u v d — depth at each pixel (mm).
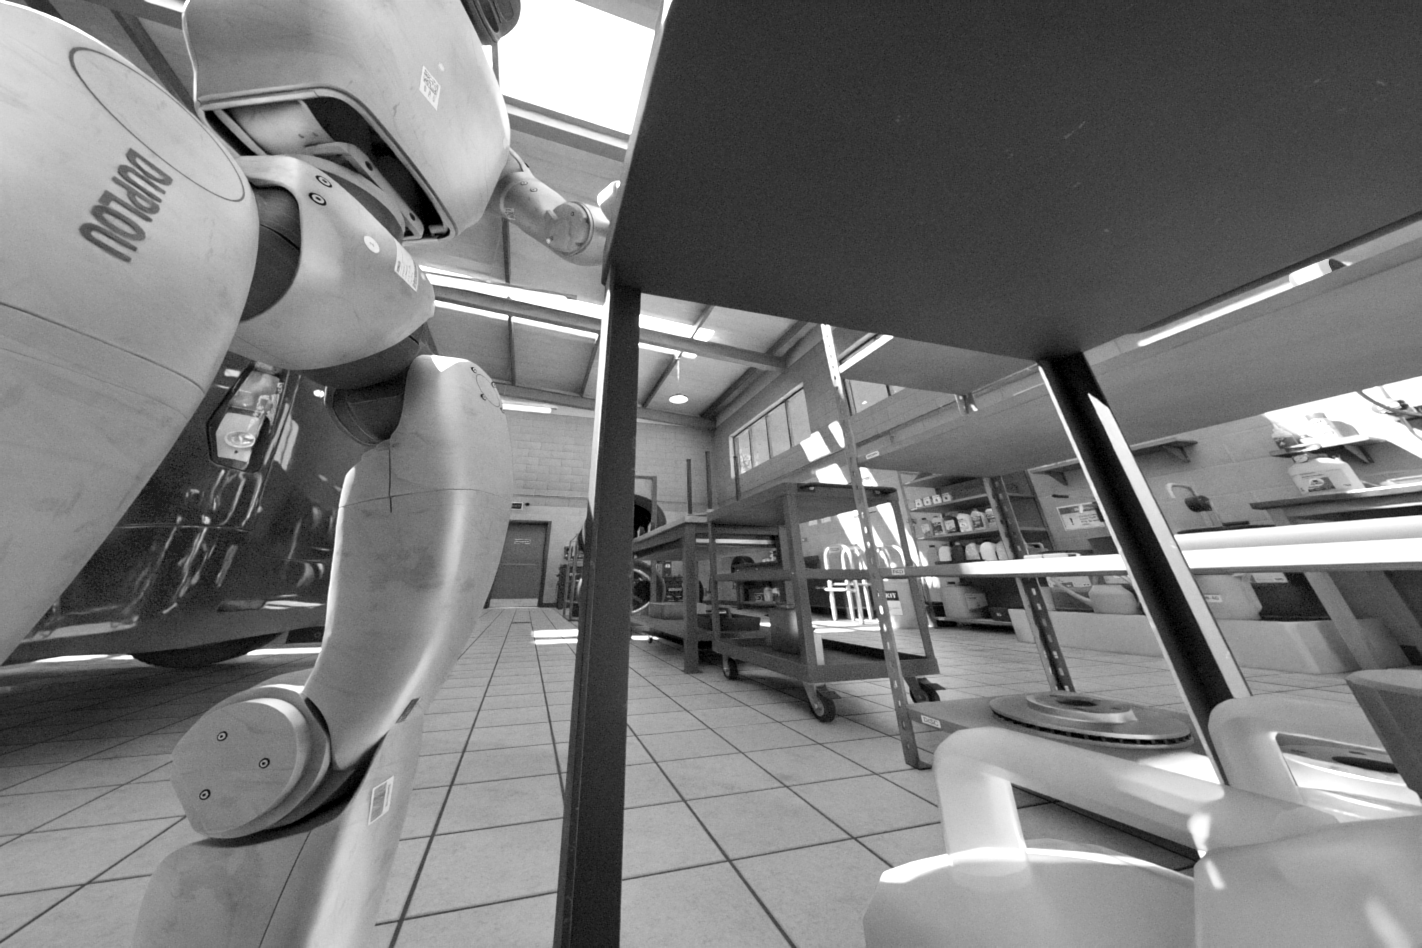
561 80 4072
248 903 221
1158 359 661
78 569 123
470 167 387
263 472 1245
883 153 285
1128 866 165
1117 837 677
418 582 280
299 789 238
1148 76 243
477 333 8245
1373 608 2191
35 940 489
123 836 694
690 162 291
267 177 236
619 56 3858
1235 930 83
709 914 523
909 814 748
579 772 227
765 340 7780
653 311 7227
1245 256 377
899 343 1191
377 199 309
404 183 384
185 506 1093
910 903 147
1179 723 792
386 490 300
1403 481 1831
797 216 333
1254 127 270
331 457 1591
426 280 335
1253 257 378
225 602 1167
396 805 269
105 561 1011
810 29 221
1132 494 465
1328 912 78
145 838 688
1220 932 86
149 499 1072
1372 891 78
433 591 281
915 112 261
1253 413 873
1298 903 81
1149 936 128
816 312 451
